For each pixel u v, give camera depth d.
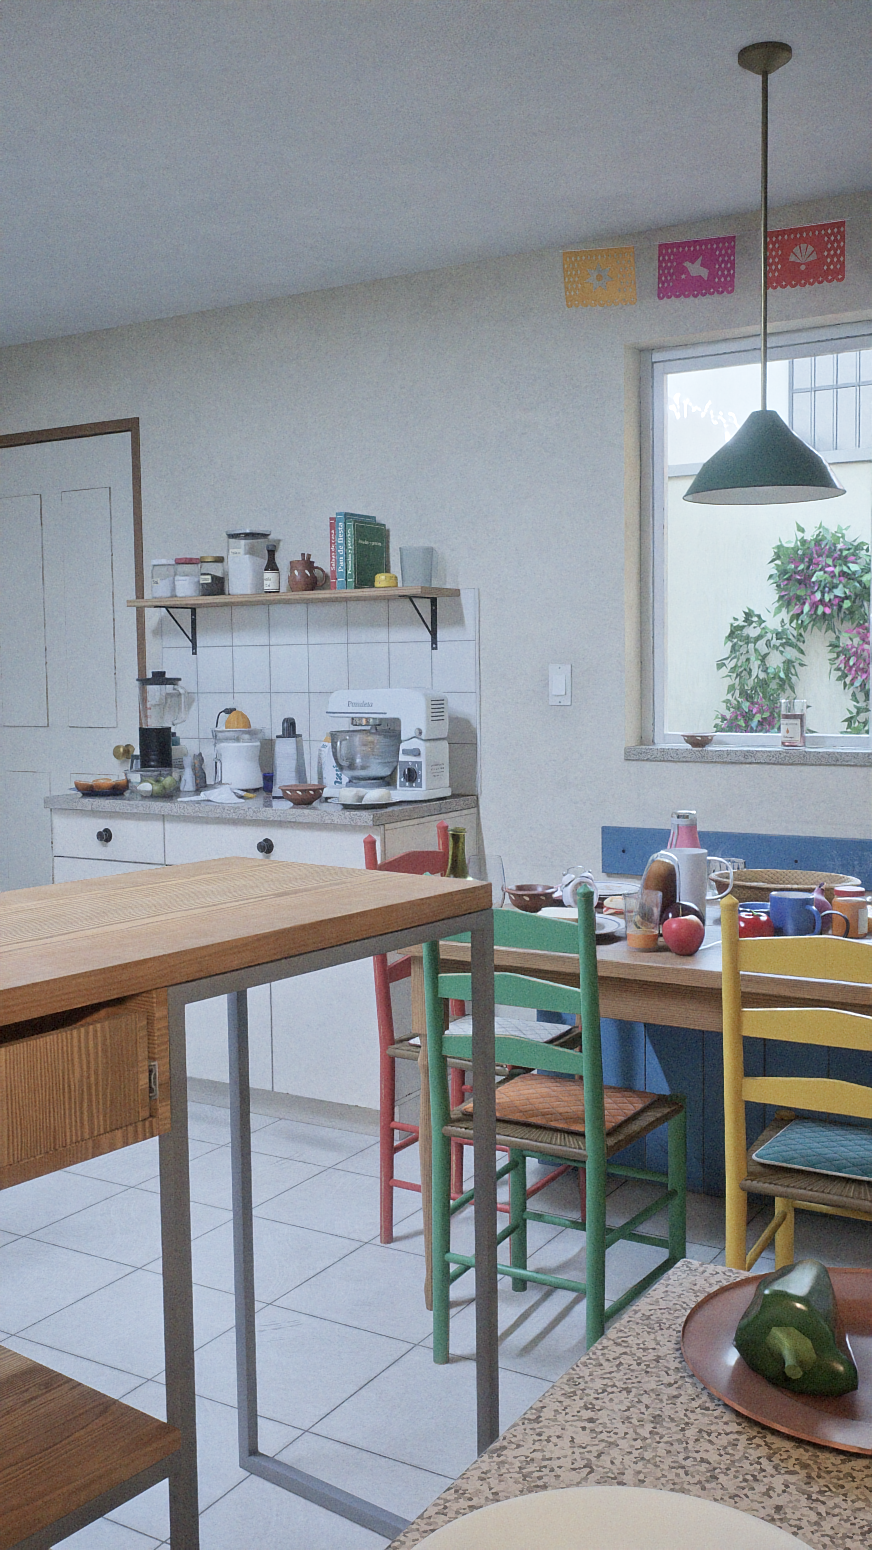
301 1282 2.964
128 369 4.728
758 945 2.223
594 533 3.905
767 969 2.218
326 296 4.304
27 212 3.555
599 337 3.858
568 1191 3.457
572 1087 2.725
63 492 4.936
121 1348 2.686
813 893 2.783
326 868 2.066
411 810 3.843
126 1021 1.423
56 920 1.666
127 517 4.802
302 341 4.360
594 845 3.971
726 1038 2.263
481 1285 1.947
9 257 3.938
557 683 3.983
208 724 4.652
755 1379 0.693
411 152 3.175
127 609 4.831
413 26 2.551
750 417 2.714
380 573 4.206
